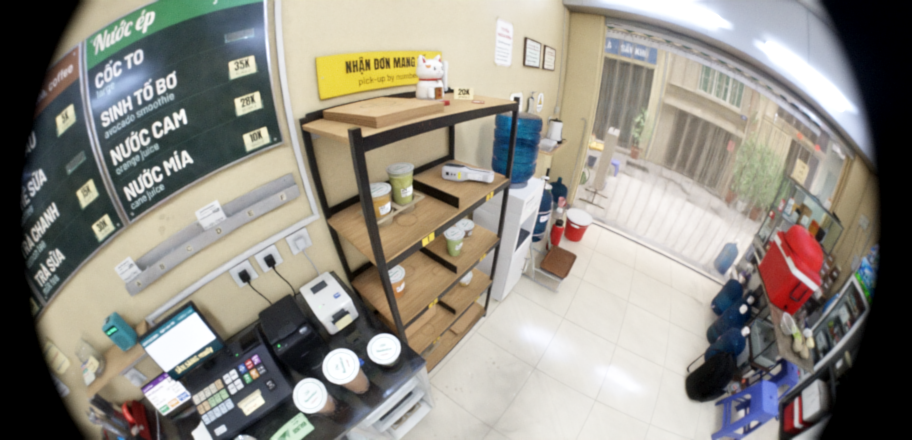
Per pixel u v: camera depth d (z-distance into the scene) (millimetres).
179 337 328
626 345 1405
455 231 1129
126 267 234
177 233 395
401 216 830
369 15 609
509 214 1388
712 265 1935
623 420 939
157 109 247
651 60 3729
